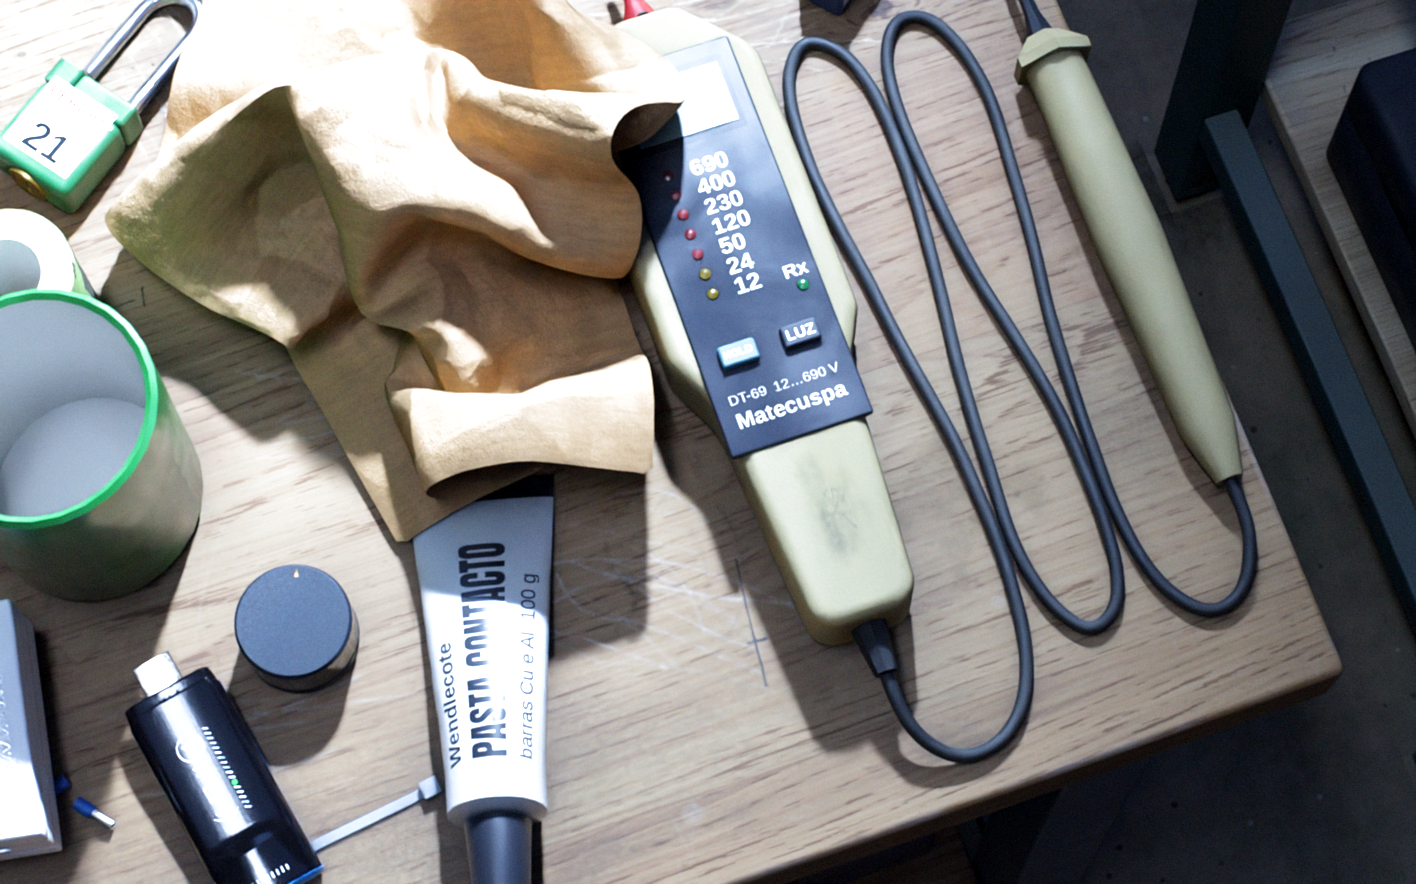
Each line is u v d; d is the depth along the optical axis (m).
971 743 0.936
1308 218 1.870
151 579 0.954
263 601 0.934
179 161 0.952
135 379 0.944
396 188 0.930
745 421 0.941
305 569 0.937
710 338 0.951
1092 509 0.961
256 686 0.946
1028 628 0.945
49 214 1.007
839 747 0.937
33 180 0.991
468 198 0.934
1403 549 1.645
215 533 0.965
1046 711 0.940
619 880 0.922
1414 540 1.647
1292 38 1.737
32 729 0.909
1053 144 0.999
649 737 0.939
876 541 0.927
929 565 0.958
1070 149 0.987
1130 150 1.888
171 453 0.908
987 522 0.958
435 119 0.963
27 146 0.993
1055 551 0.959
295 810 0.932
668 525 0.964
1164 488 0.966
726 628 0.951
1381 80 1.599
